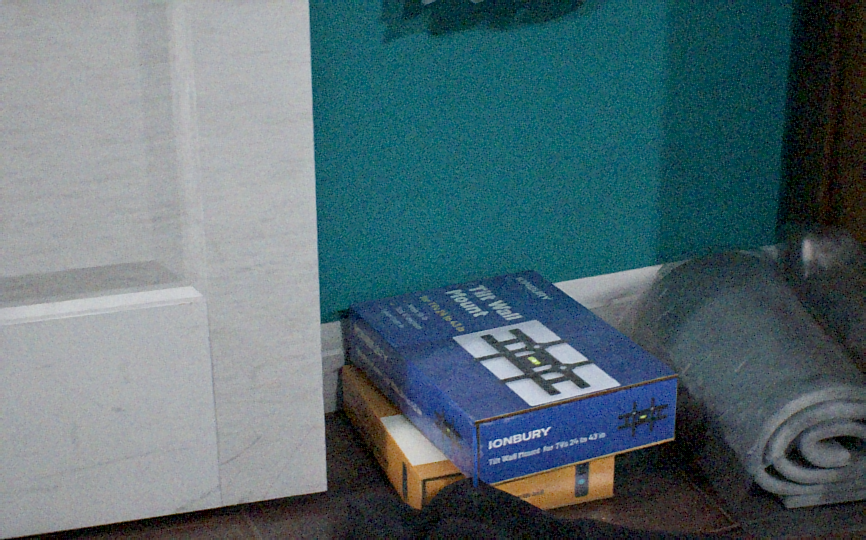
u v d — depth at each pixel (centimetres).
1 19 141.0
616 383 162.8
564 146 188.6
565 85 185.6
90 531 164.0
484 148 184.6
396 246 184.9
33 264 150.5
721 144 197.2
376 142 179.0
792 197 199.6
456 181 184.8
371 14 173.1
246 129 151.2
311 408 164.7
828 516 165.6
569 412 160.2
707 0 188.8
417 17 175.3
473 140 183.6
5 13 140.9
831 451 164.5
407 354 169.4
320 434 166.1
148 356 157.3
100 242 151.6
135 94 147.1
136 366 157.3
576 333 173.9
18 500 159.2
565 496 167.7
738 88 195.1
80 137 147.2
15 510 159.5
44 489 159.6
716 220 201.1
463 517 154.7
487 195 187.0
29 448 157.4
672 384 164.8
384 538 155.7
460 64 179.4
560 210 191.7
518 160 186.9
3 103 143.9
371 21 173.4
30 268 150.6
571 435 161.4
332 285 183.5
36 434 157.0
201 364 159.2
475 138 183.6
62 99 145.3
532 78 183.6
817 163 193.5
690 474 174.0
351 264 183.5
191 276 156.2
